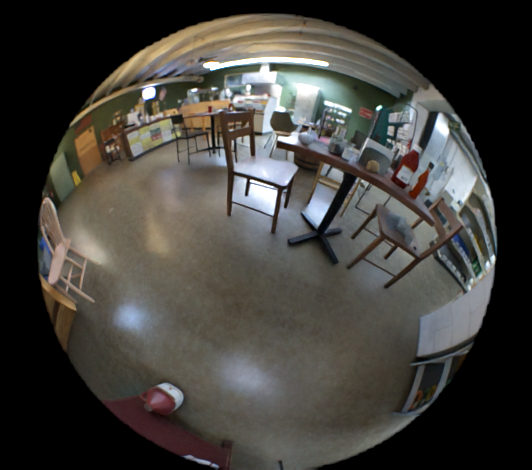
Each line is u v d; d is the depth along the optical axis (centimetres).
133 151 197.0
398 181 39.4
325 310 81.4
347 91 271.0
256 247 105.3
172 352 54.8
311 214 136.9
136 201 124.5
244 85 389.3
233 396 45.9
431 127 100.0
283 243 110.4
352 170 40.5
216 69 306.3
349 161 42.4
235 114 65.9
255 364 59.2
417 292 92.0
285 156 236.2
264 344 66.6
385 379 47.3
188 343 60.3
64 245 28.5
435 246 48.3
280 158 225.5
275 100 284.4
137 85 149.4
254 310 77.9
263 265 96.9
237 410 40.3
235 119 68.8
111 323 50.6
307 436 27.2
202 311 73.1
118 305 60.2
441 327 42.1
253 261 97.9
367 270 103.4
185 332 63.7
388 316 78.6
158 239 98.3
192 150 229.9
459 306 30.9
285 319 76.4
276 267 97.1
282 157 230.3
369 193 198.7
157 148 253.8
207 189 144.7
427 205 251.6
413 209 35.6
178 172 168.1
